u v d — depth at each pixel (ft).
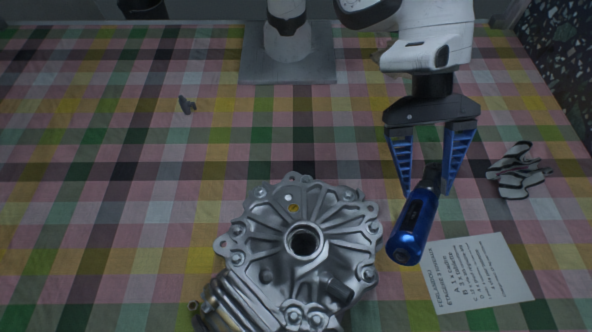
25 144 2.757
